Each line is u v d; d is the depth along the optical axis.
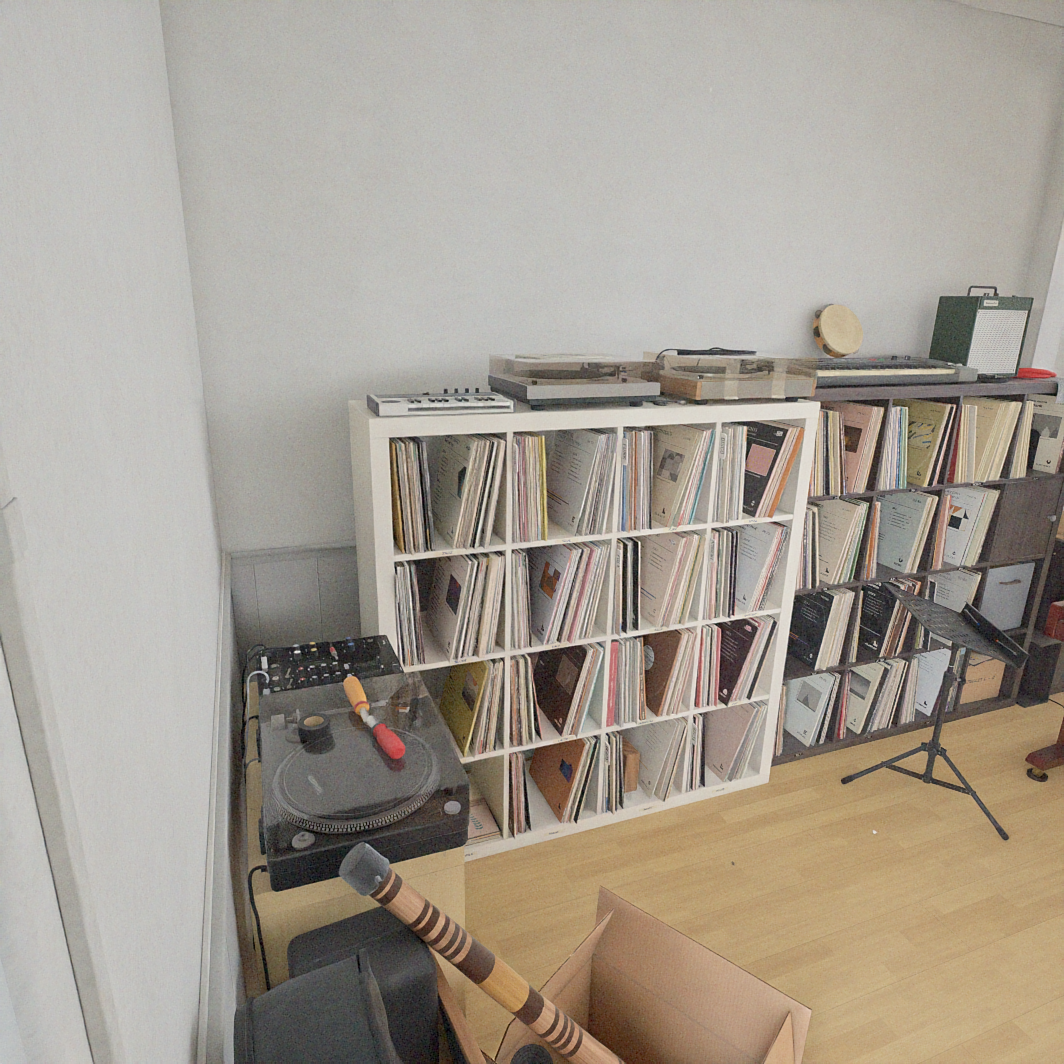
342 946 1.201
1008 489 3.010
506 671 2.276
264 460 2.307
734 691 2.660
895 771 2.951
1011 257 3.205
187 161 2.008
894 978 2.036
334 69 2.073
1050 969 2.073
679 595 2.431
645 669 2.665
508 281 2.427
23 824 0.334
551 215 2.416
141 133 1.141
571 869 2.405
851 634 2.914
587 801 2.655
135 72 1.140
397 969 1.162
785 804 2.741
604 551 2.286
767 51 2.526
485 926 2.179
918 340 3.147
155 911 0.630
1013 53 2.901
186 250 2.021
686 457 2.313
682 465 2.325
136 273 0.917
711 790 2.759
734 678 2.631
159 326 1.127
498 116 2.268
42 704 0.342
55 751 0.354
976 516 3.001
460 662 2.206
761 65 2.533
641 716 2.532
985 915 2.255
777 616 2.646
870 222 2.883
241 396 2.229
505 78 2.244
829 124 2.694
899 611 2.996
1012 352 2.965
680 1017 1.541
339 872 1.175
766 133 2.613
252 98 2.021
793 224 2.759
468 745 2.305
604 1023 1.698
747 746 2.773
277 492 2.350
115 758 0.534
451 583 2.230
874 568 2.885
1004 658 2.468
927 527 2.905
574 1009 1.658
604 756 2.527
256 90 2.020
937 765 2.995
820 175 2.741
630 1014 1.635
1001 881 2.391
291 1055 0.720
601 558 2.284
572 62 2.302
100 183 0.714
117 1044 0.416
